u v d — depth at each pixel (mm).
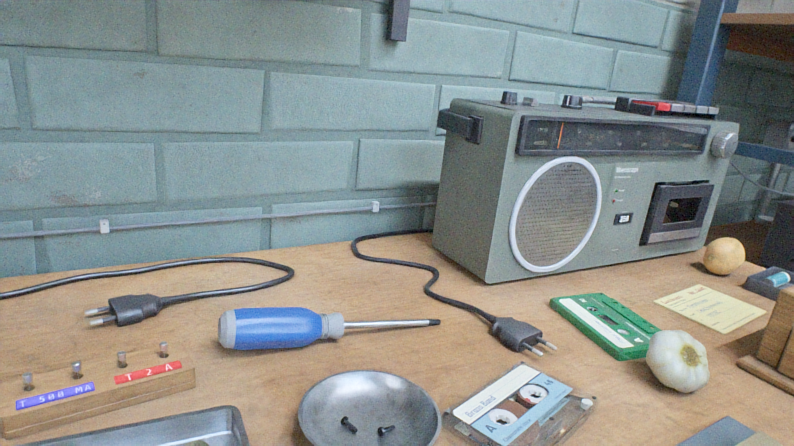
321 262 555
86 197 487
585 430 331
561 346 432
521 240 529
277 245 606
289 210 599
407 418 315
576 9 722
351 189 636
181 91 498
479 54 662
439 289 518
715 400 375
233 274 505
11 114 435
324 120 586
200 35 490
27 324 385
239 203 570
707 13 785
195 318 419
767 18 717
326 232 633
